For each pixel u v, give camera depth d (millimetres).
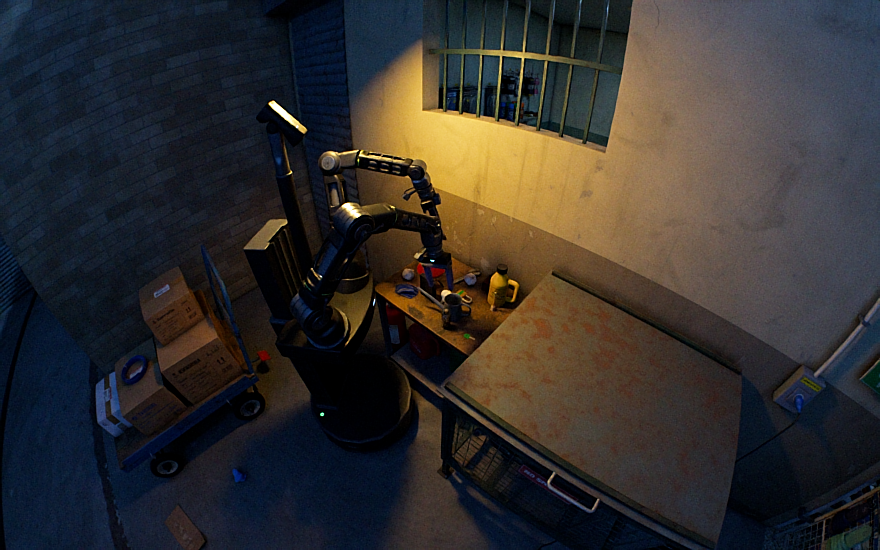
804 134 442
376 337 2243
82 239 1174
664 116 743
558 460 662
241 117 1841
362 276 1208
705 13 480
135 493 1012
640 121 805
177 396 1179
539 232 1303
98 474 981
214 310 2321
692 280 915
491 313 1403
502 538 1199
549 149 1082
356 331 1038
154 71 1162
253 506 1204
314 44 1624
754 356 812
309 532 1157
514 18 2109
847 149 345
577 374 886
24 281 2054
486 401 820
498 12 1941
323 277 790
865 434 405
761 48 421
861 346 436
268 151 2158
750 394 862
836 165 393
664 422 728
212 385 1319
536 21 2346
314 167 2391
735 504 1046
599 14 1818
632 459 654
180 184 1688
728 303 838
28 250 813
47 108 651
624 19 1751
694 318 962
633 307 1144
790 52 360
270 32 1641
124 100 1090
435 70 1314
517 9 2074
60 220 991
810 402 641
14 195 631
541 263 1376
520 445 715
